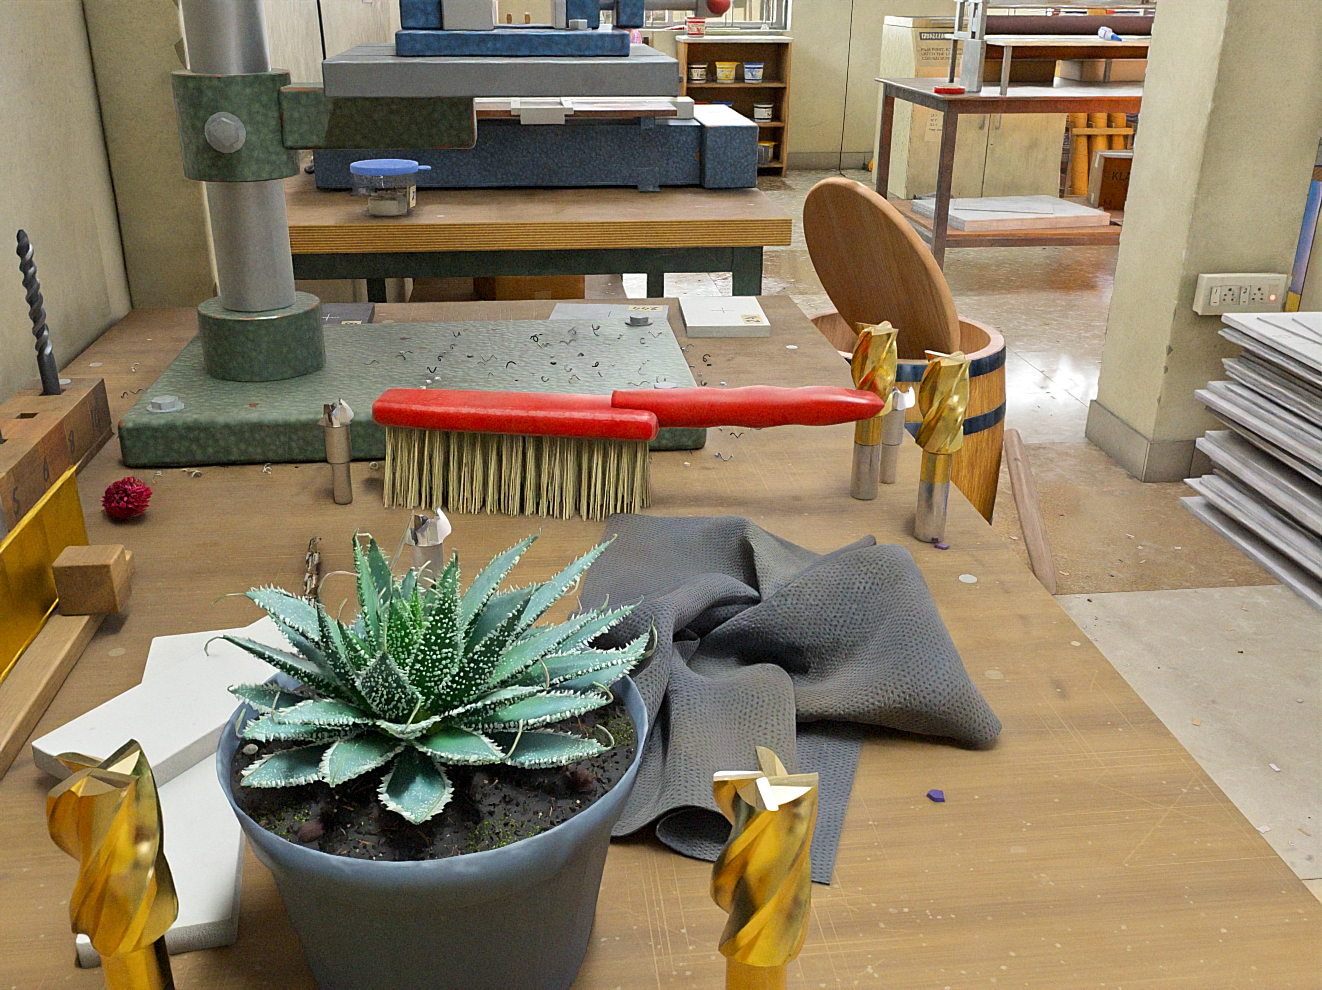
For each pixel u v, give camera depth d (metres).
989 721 0.473
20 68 0.908
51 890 0.400
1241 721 1.926
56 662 0.511
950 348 2.079
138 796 0.297
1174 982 0.366
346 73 0.676
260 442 0.742
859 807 0.443
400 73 0.679
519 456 0.677
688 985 0.364
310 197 1.663
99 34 1.052
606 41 0.717
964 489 2.161
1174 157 2.673
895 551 0.522
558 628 0.349
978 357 2.097
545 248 1.524
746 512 0.688
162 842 0.302
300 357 0.808
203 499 0.700
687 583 0.518
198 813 0.422
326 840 0.307
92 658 0.536
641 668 0.482
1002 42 4.067
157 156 1.095
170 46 1.061
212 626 0.563
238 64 0.740
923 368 2.061
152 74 1.068
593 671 0.349
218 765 0.327
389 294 3.359
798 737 0.481
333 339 0.895
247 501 0.698
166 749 0.439
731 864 0.294
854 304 2.291
